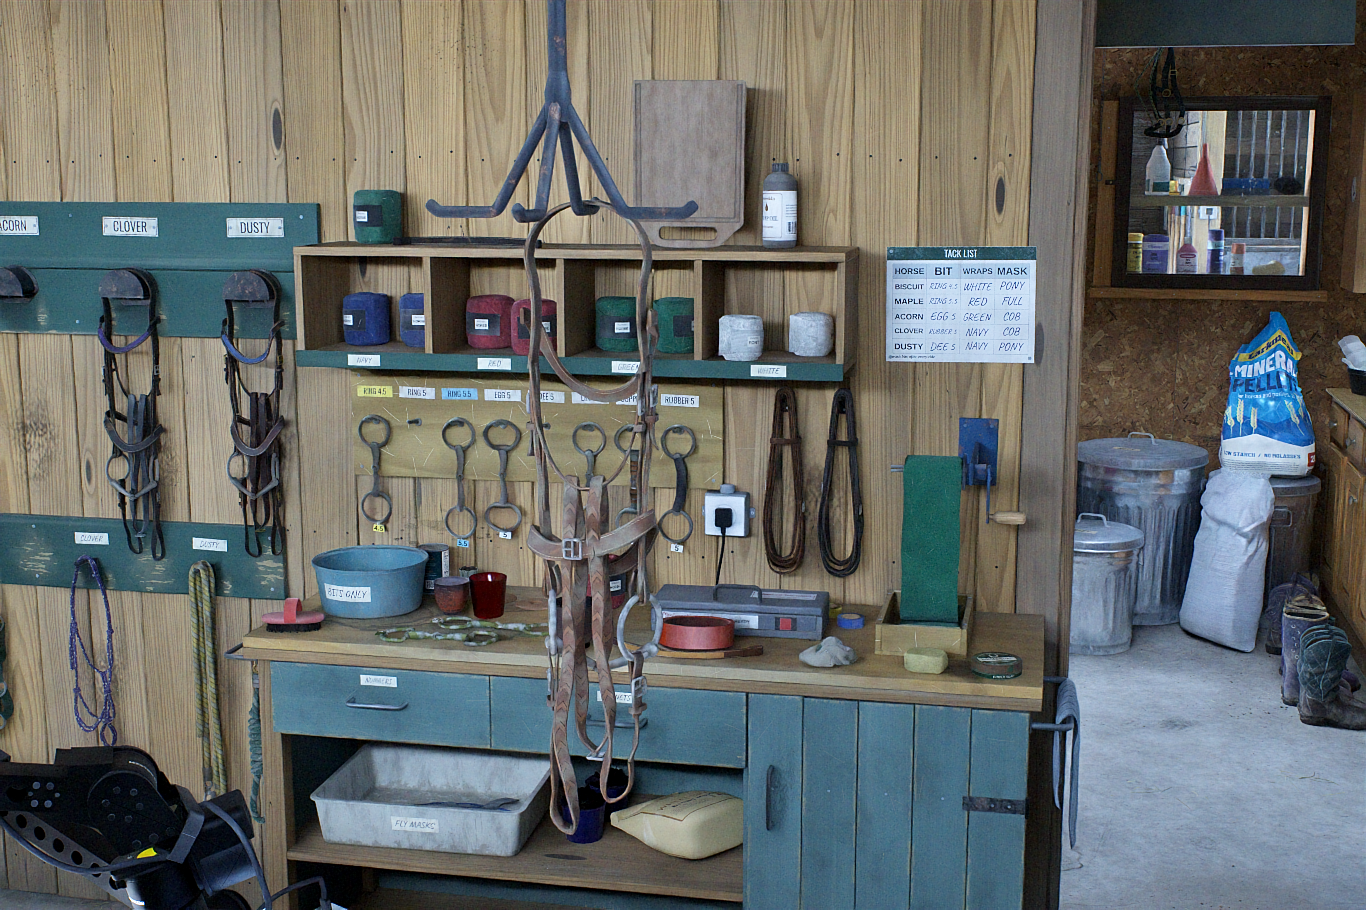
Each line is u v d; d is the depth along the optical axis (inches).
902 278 134.06
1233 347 265.74
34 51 146.70
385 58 140.06
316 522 148.96
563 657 67.77
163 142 145.61
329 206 143.45
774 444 136.79
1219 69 258.91
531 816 135.86
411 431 144.67
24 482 154.51
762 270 136.55
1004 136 130.63
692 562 142.19
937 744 120.08
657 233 131.79
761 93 134.04
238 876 58.13
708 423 138.96
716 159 130.15
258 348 147.19
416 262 142.66
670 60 135.08
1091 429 272.66
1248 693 223.67
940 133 131.63
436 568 142.20
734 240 136.60
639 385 65.23
